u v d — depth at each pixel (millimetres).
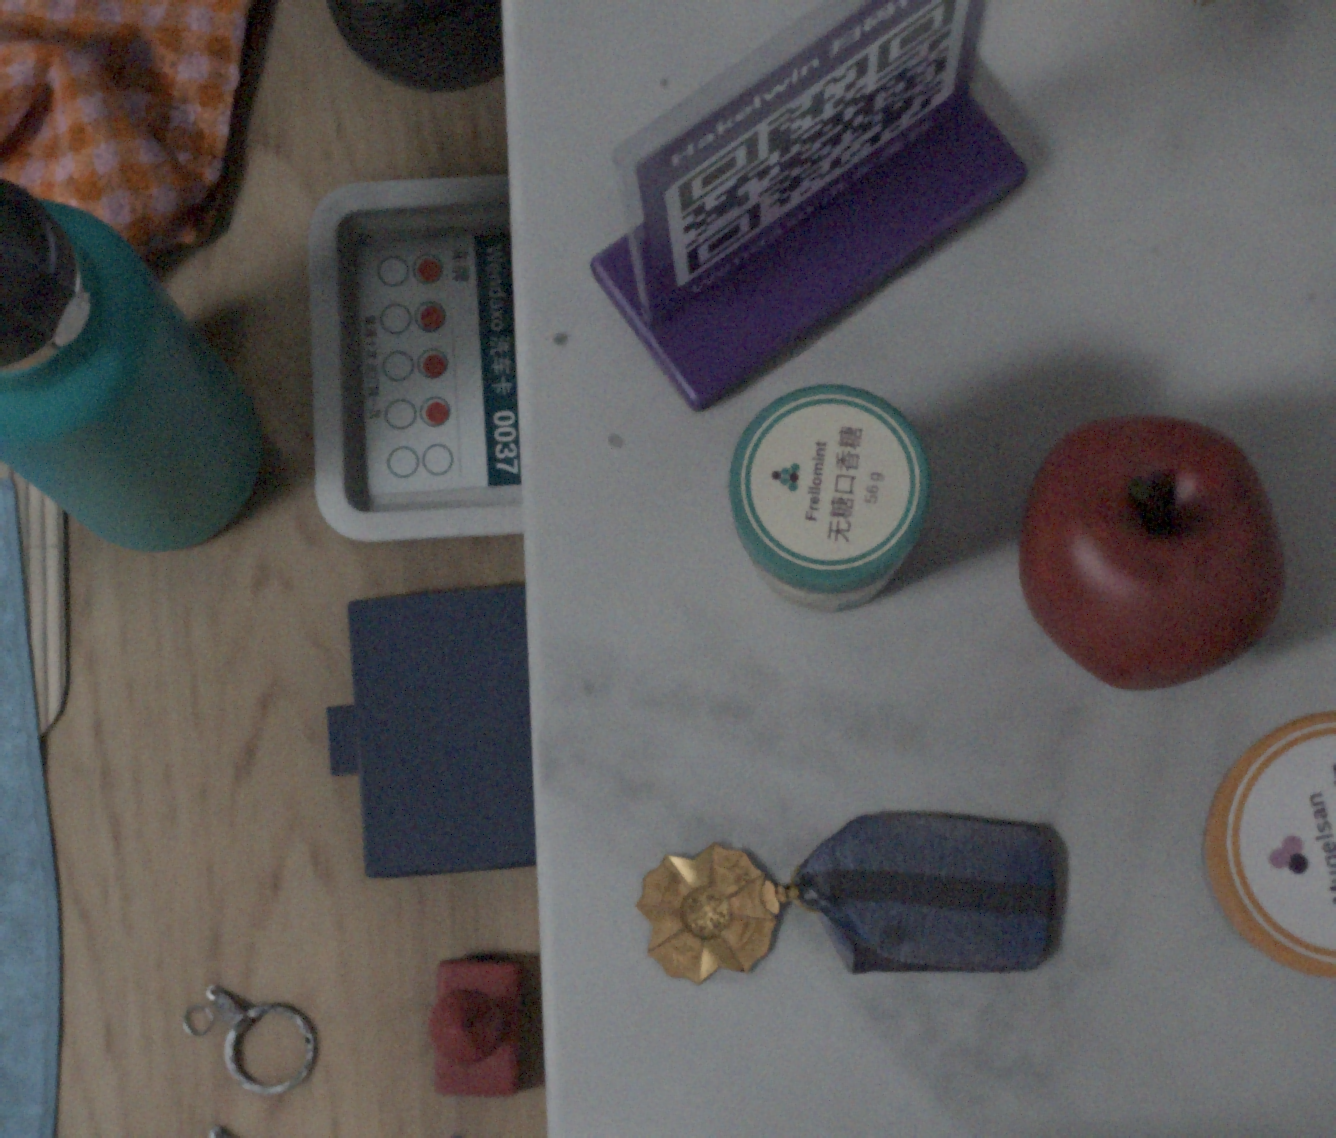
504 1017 995
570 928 775
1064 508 729
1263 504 732
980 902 766
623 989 772
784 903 774
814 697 782
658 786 780
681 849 777
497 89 1062
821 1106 766
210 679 1033
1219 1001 766
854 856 770
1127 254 797
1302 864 718
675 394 796
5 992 1016
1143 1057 764
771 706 782
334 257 1038
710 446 794
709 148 668
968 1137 763
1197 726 777
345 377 1040
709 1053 769
